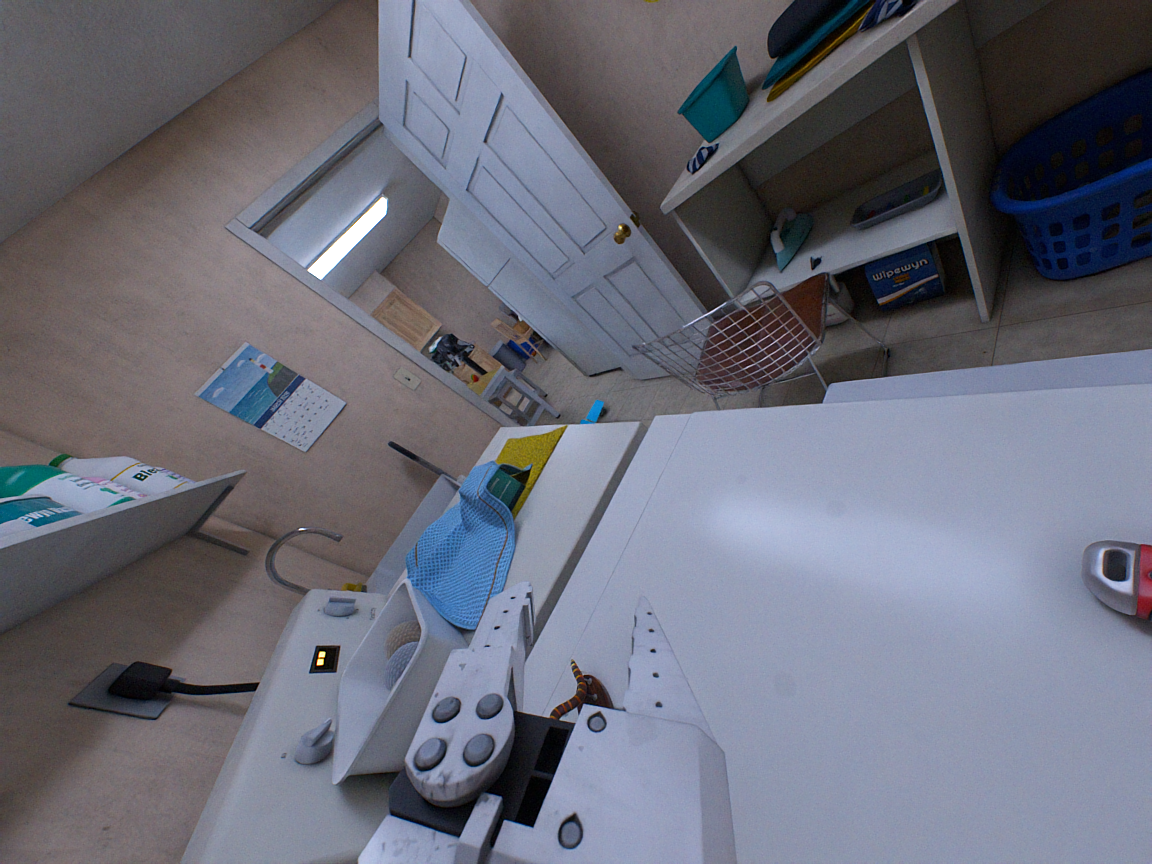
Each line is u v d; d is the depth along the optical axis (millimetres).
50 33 915
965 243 976
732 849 61
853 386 289
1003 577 168
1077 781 125
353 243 3379
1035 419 192
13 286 1143
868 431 255
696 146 1560
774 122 937
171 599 869
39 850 391
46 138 1053
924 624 178
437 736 74
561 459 650
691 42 1278
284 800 374
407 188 3824
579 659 327
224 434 1431
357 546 1687
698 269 2111
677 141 1581
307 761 420
